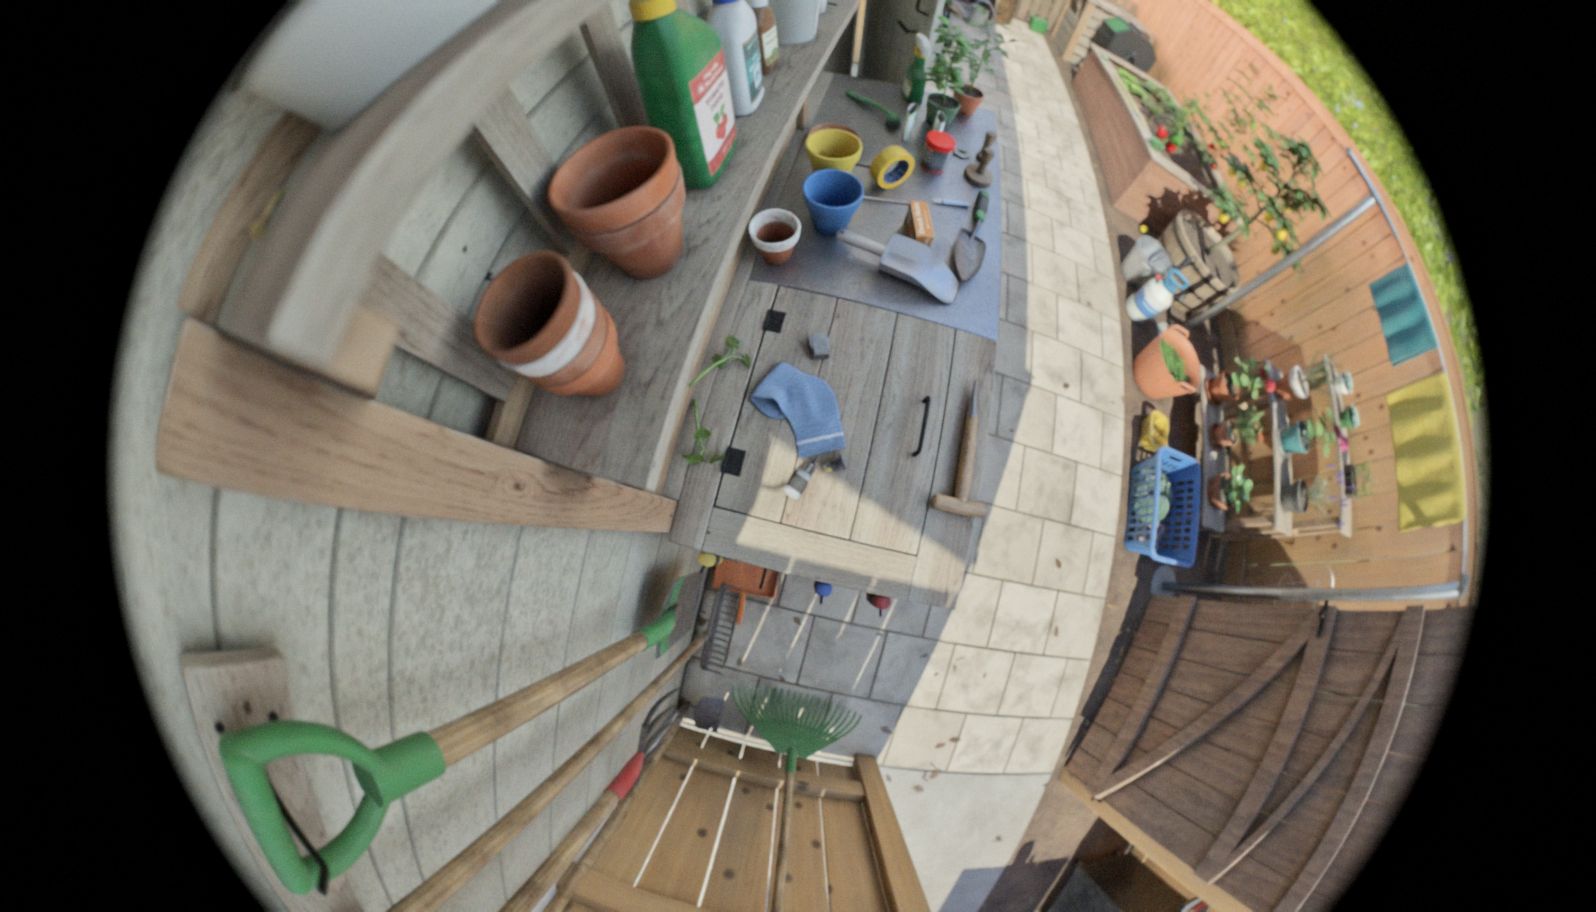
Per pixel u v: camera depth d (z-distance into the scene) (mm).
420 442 184
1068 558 1578
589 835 448
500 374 284
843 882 724
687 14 192
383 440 154
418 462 185
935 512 742
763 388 762
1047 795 1385
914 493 748
